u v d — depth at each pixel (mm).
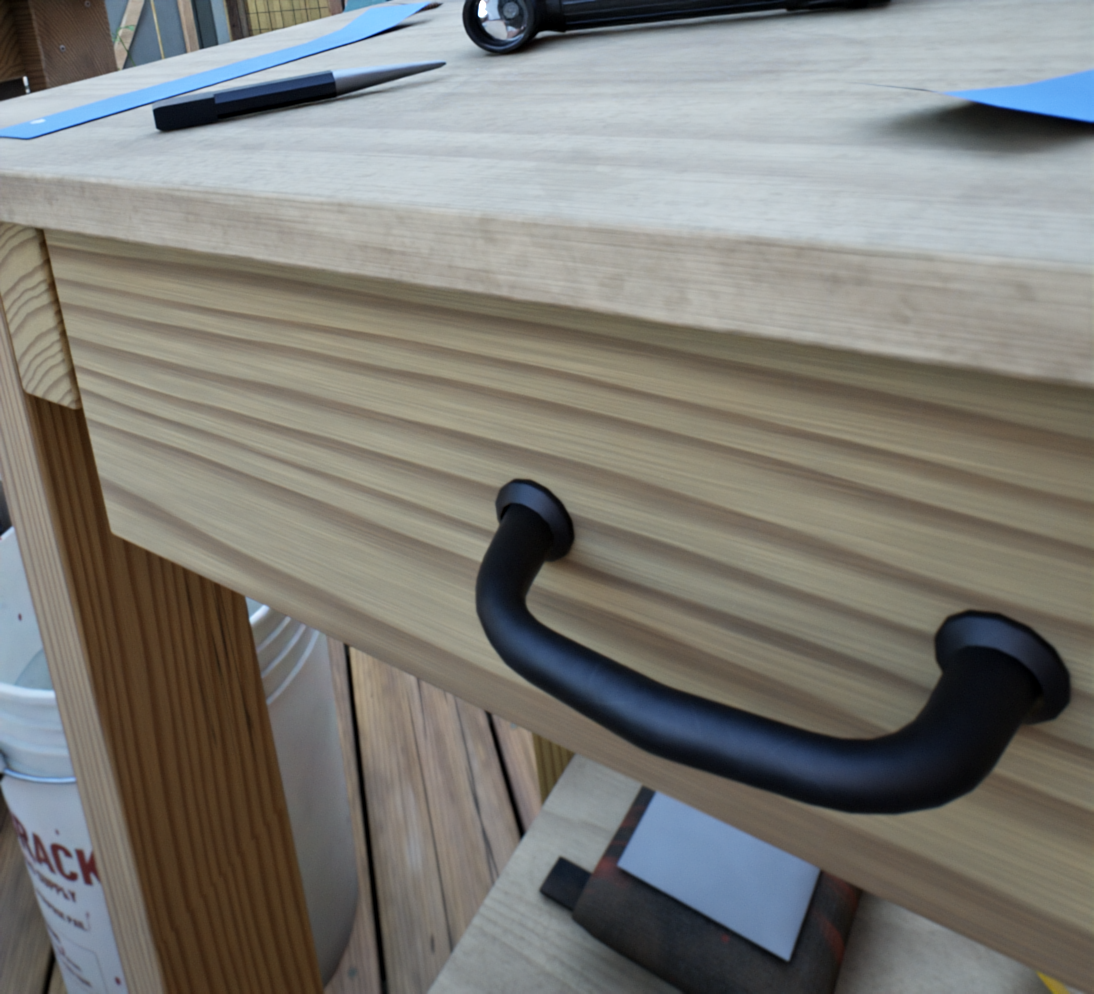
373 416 262
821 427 184
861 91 230
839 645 193
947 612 178
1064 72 220
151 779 438
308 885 776
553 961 608
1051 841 176
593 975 597
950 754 154
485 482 242
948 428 170
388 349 252
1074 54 235
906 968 575
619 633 227
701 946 563
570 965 604
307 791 773
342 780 847
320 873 790
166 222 248
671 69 290
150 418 332
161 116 309
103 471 361
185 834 453
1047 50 243
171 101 313
